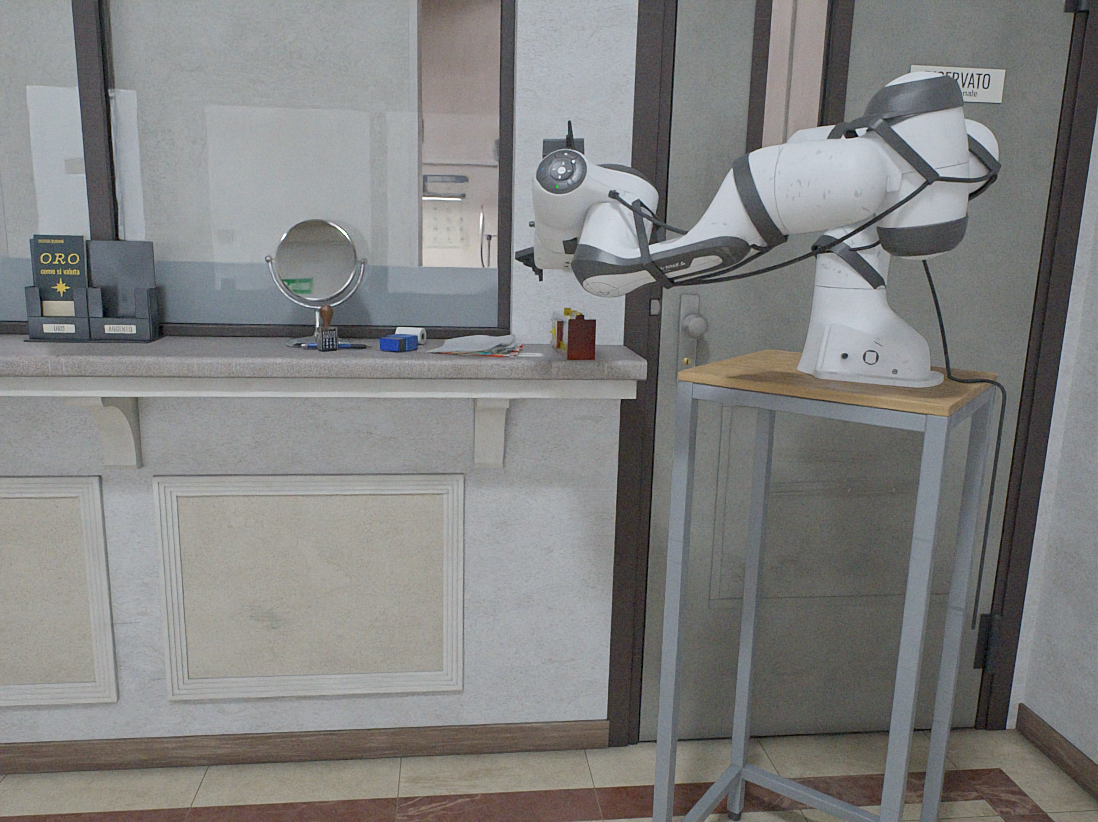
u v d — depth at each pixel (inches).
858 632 84.81
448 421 75.78
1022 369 80.99
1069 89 75.87
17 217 74.53
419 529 77.46
